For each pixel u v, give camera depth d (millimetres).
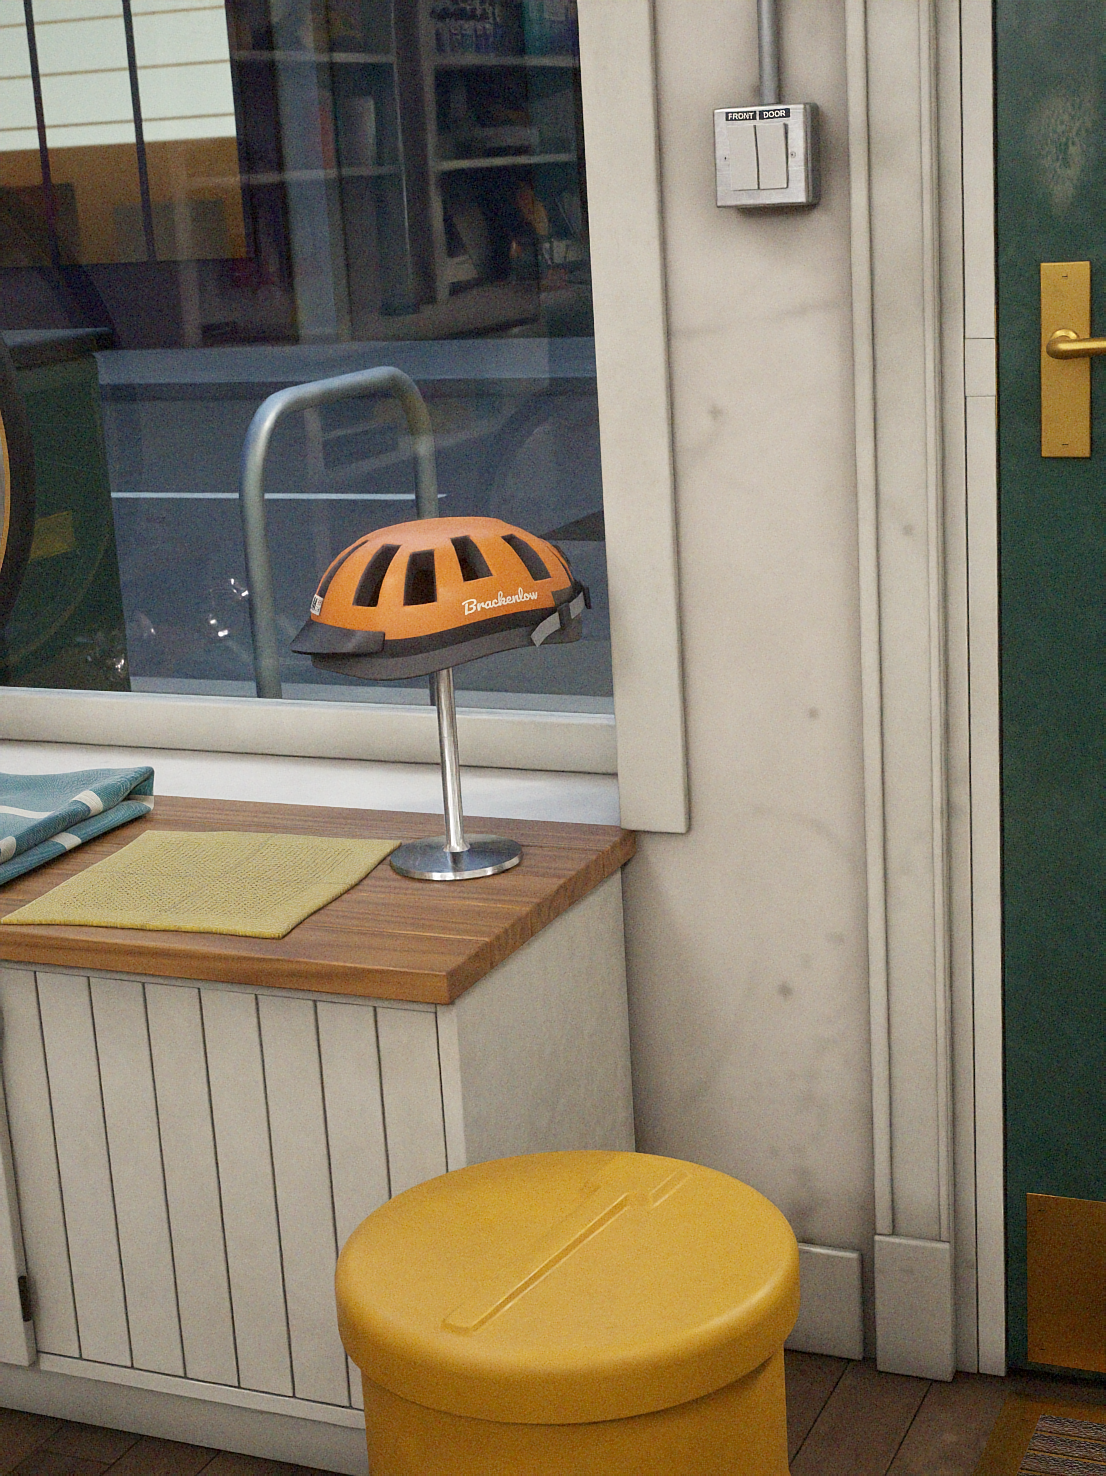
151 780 2455
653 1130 2398
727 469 2184
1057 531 2076
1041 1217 2249
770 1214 1809
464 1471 1672
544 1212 1835
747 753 2249
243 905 2127
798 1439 2224
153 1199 2164
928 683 2143
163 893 2173
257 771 2612
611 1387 1620
